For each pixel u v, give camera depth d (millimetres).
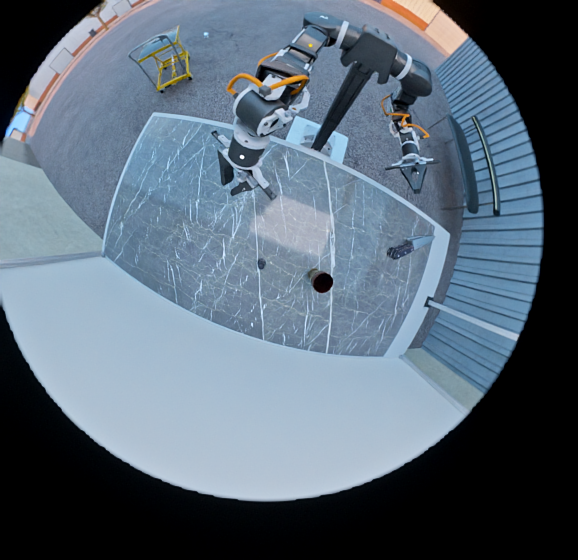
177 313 513
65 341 108
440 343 1024
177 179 562
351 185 563
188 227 556
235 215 558
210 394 242
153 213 557
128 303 407
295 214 558
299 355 514
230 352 430
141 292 509
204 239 555
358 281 551
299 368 435
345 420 197
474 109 777
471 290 914
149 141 568
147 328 359
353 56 258
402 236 557
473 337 524
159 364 261
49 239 606
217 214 558
